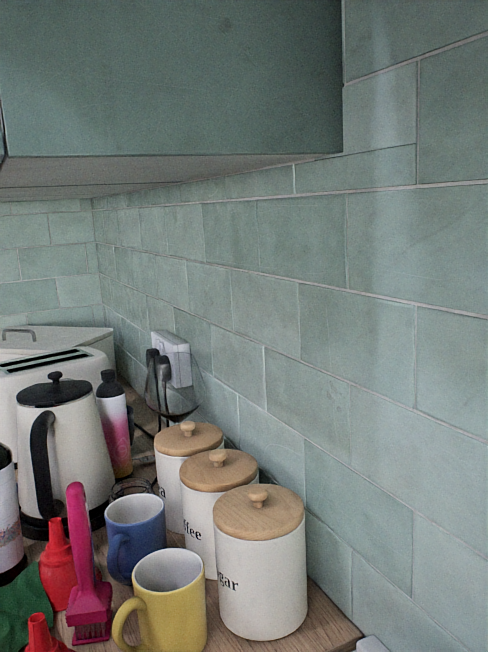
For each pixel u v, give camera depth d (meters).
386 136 0.488
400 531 0.550
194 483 0.727
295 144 0.522
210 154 0.493
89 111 0.439
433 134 0.439
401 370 0.514
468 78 0.402
